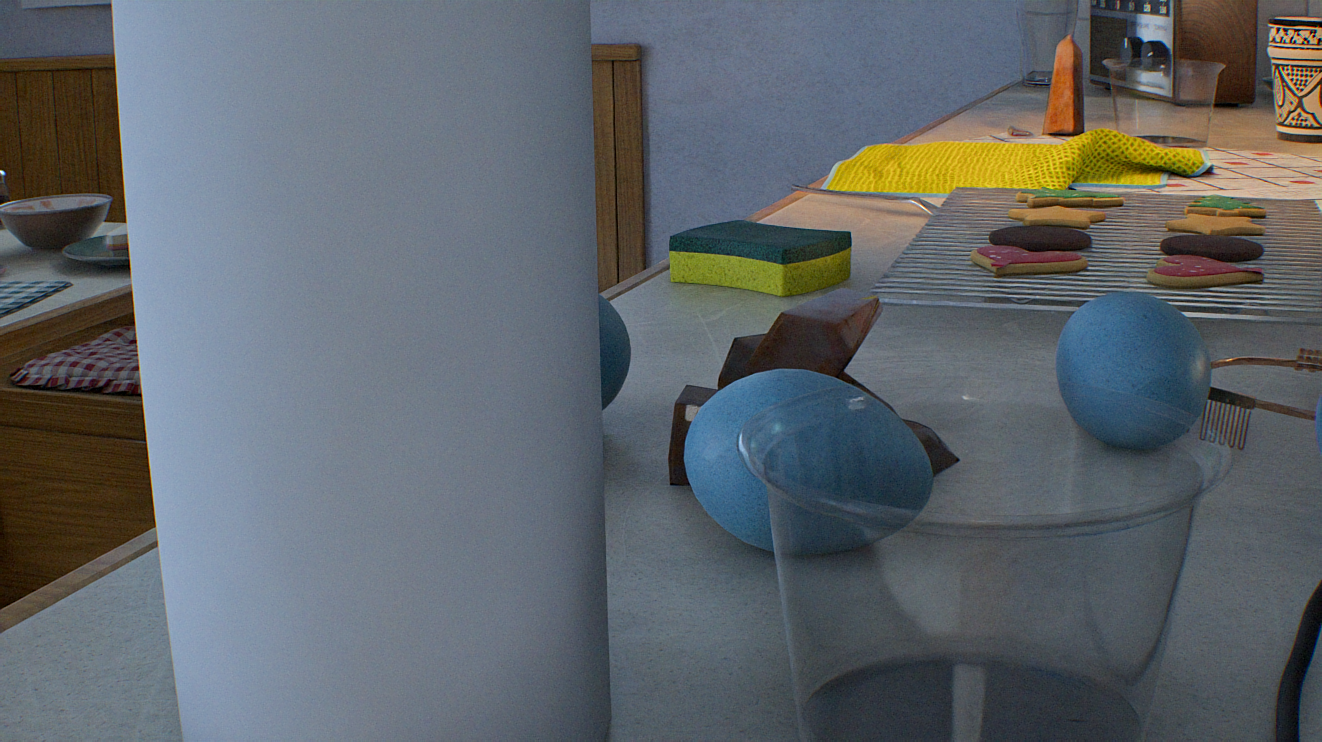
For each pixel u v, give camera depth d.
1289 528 0.552
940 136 1.669
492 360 0.363
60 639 0.486
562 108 0.369
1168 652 0.459
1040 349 0.805
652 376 0.772
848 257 0.976
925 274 0.988
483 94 0.349
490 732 0.382
